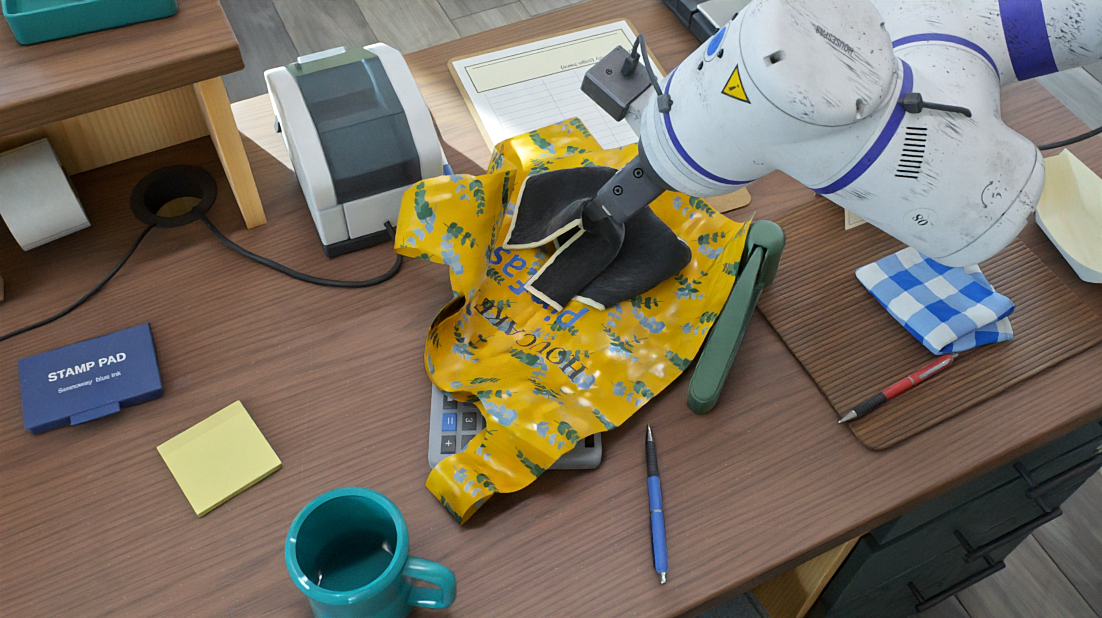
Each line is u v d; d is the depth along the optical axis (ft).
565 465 2.710
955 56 2.189
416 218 2.736
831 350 2.975
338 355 2.937
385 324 3.006
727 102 2.036
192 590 2.513
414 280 3.107
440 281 3.107
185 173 3.342
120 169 3.352
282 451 2.747
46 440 2.750
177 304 3.031
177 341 2.952
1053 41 2.211
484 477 2.603
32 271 3.091
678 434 2.809
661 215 3.192
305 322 3.003
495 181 2.815
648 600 2.526
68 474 2.692
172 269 3.109
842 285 3.121
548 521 2.645
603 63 2.495
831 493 2.713
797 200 3.344
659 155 2.324
